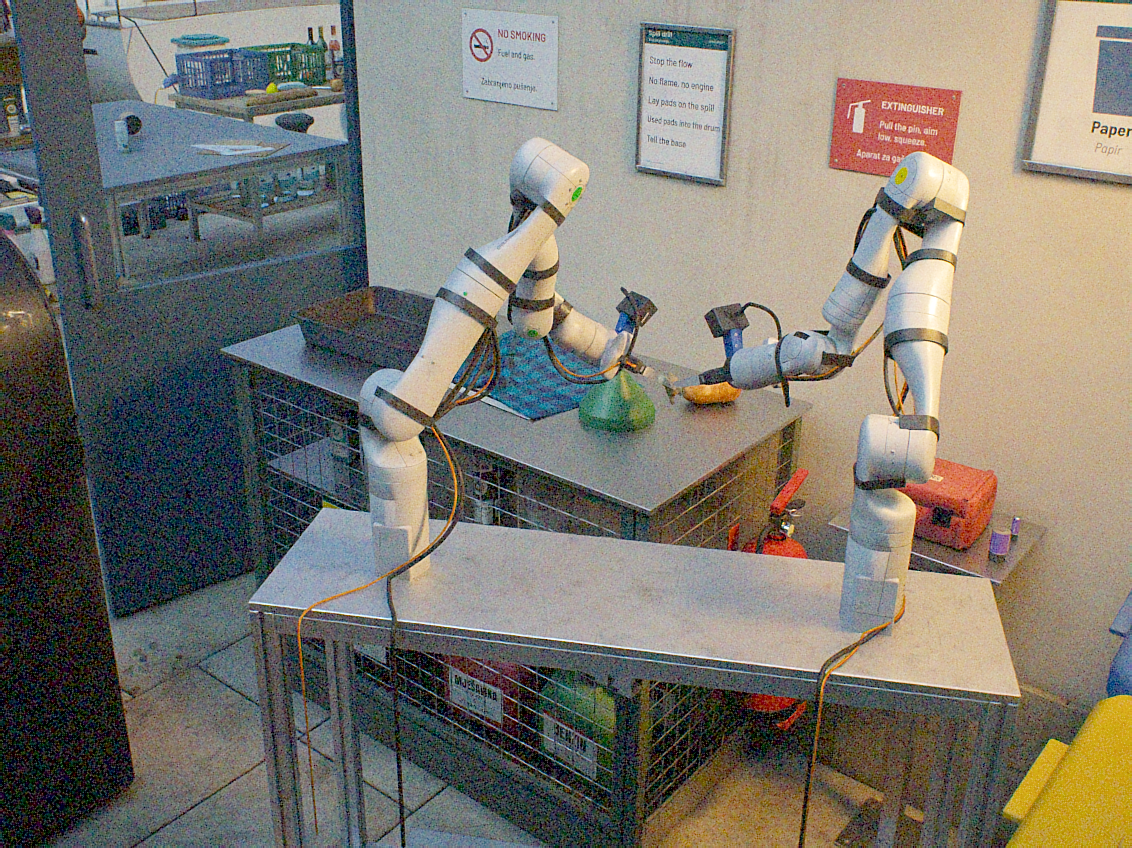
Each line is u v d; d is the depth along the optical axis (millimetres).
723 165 2493
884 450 1634
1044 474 2266
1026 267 2168
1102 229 2064
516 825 2604
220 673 3101
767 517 2713
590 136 2702
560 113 2737
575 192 1761
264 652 1841
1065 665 2358
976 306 2250
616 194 2706
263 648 1836
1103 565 2247
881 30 2204
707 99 2474
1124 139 1993
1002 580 2094
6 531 2249
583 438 2312
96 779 2567
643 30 2516
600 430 2348
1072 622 2321
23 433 2223
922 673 1657
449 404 1858
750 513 2741
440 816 2630
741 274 2559
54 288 4034
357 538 1983
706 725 2707
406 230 3185
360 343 2652
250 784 2716
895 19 2181
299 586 1843
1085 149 2036
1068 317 2147
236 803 2659
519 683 2468
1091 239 2081
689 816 2640
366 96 3126
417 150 3067
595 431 2343
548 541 1982
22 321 2184
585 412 2367
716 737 2730
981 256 2214
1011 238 2169
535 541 1982
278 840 1985
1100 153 2023
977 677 1650
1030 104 2077
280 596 1816
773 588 1856
